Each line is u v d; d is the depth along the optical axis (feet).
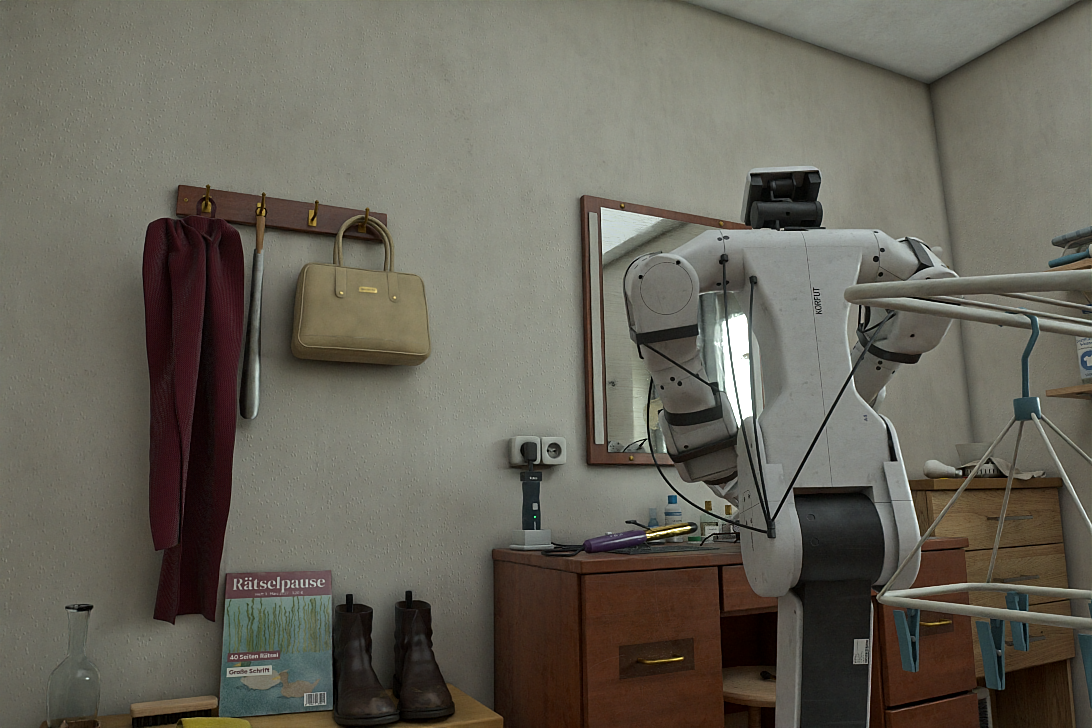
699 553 4.988
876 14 7.995
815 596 3.498
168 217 5.293
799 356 3.759
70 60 5.184
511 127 6.627
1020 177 8.214
